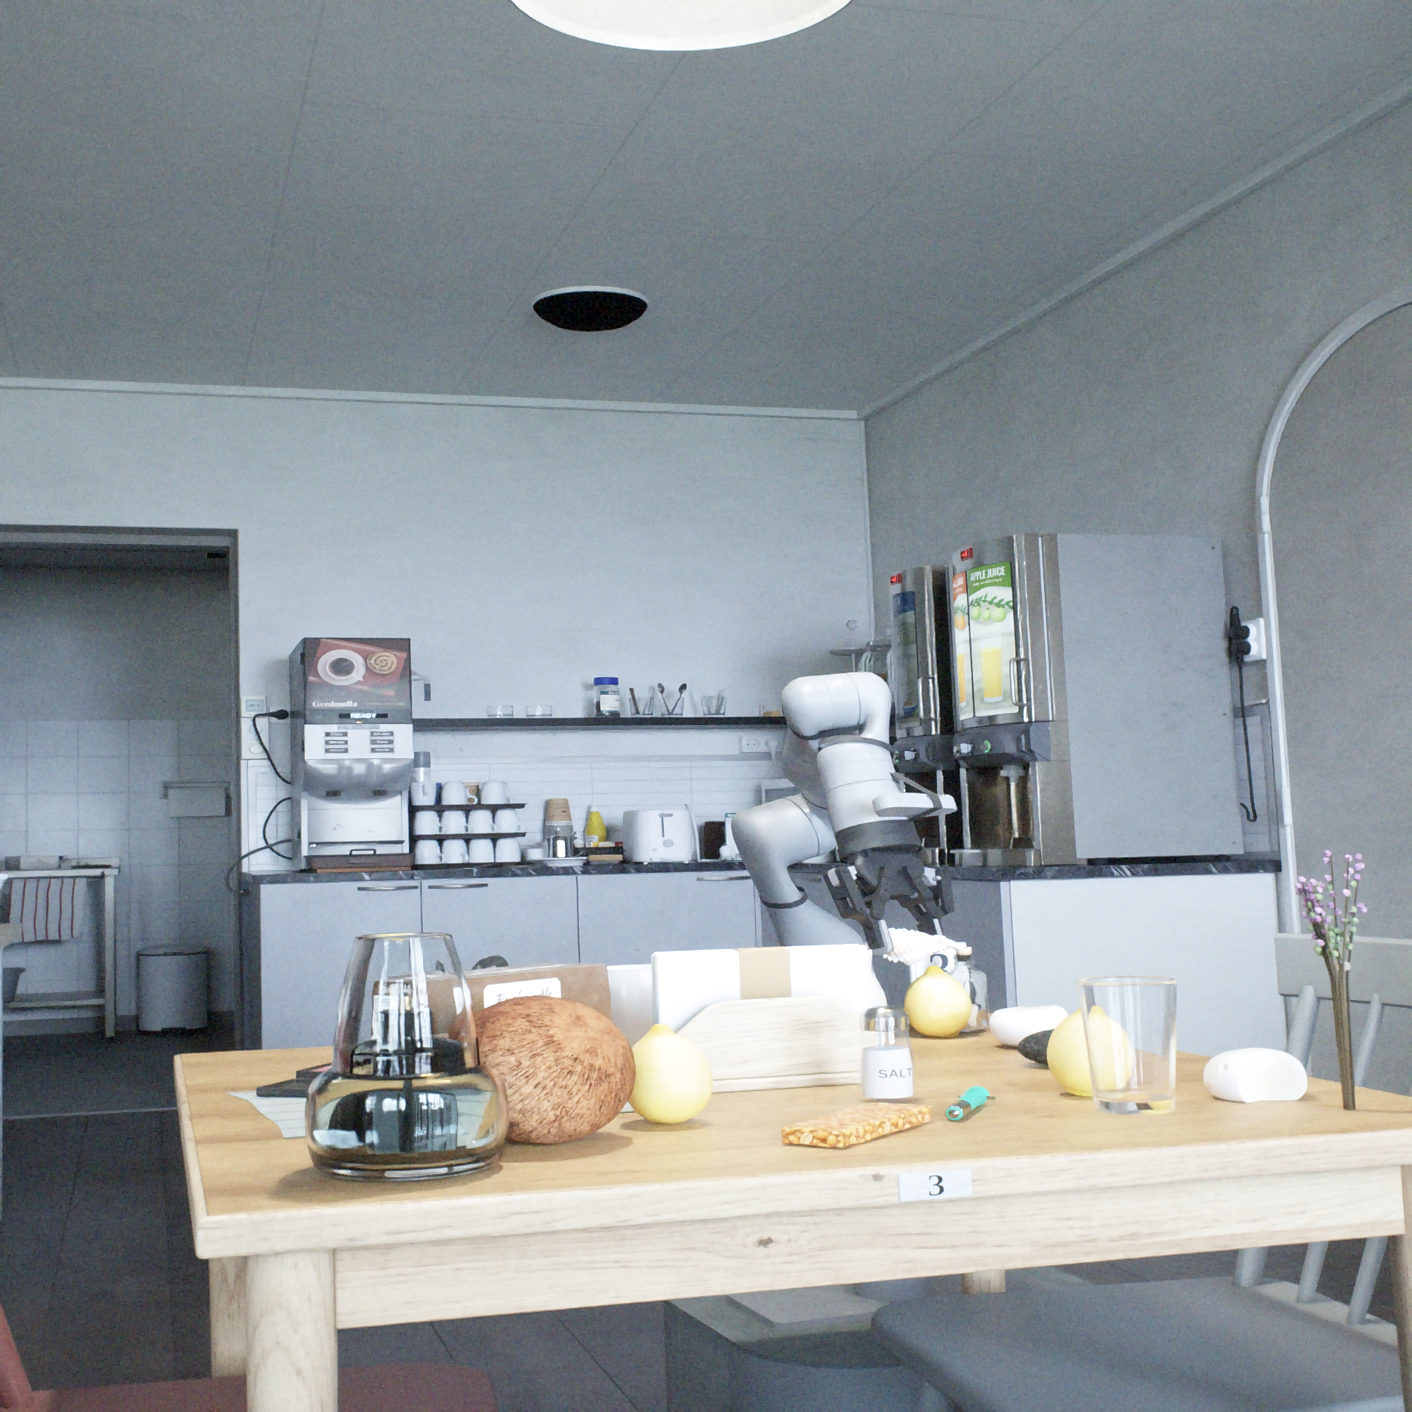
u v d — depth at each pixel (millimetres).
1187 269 4209
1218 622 3972
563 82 3363
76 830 7894
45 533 5524
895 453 5847
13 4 3003
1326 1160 1154
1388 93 3470
